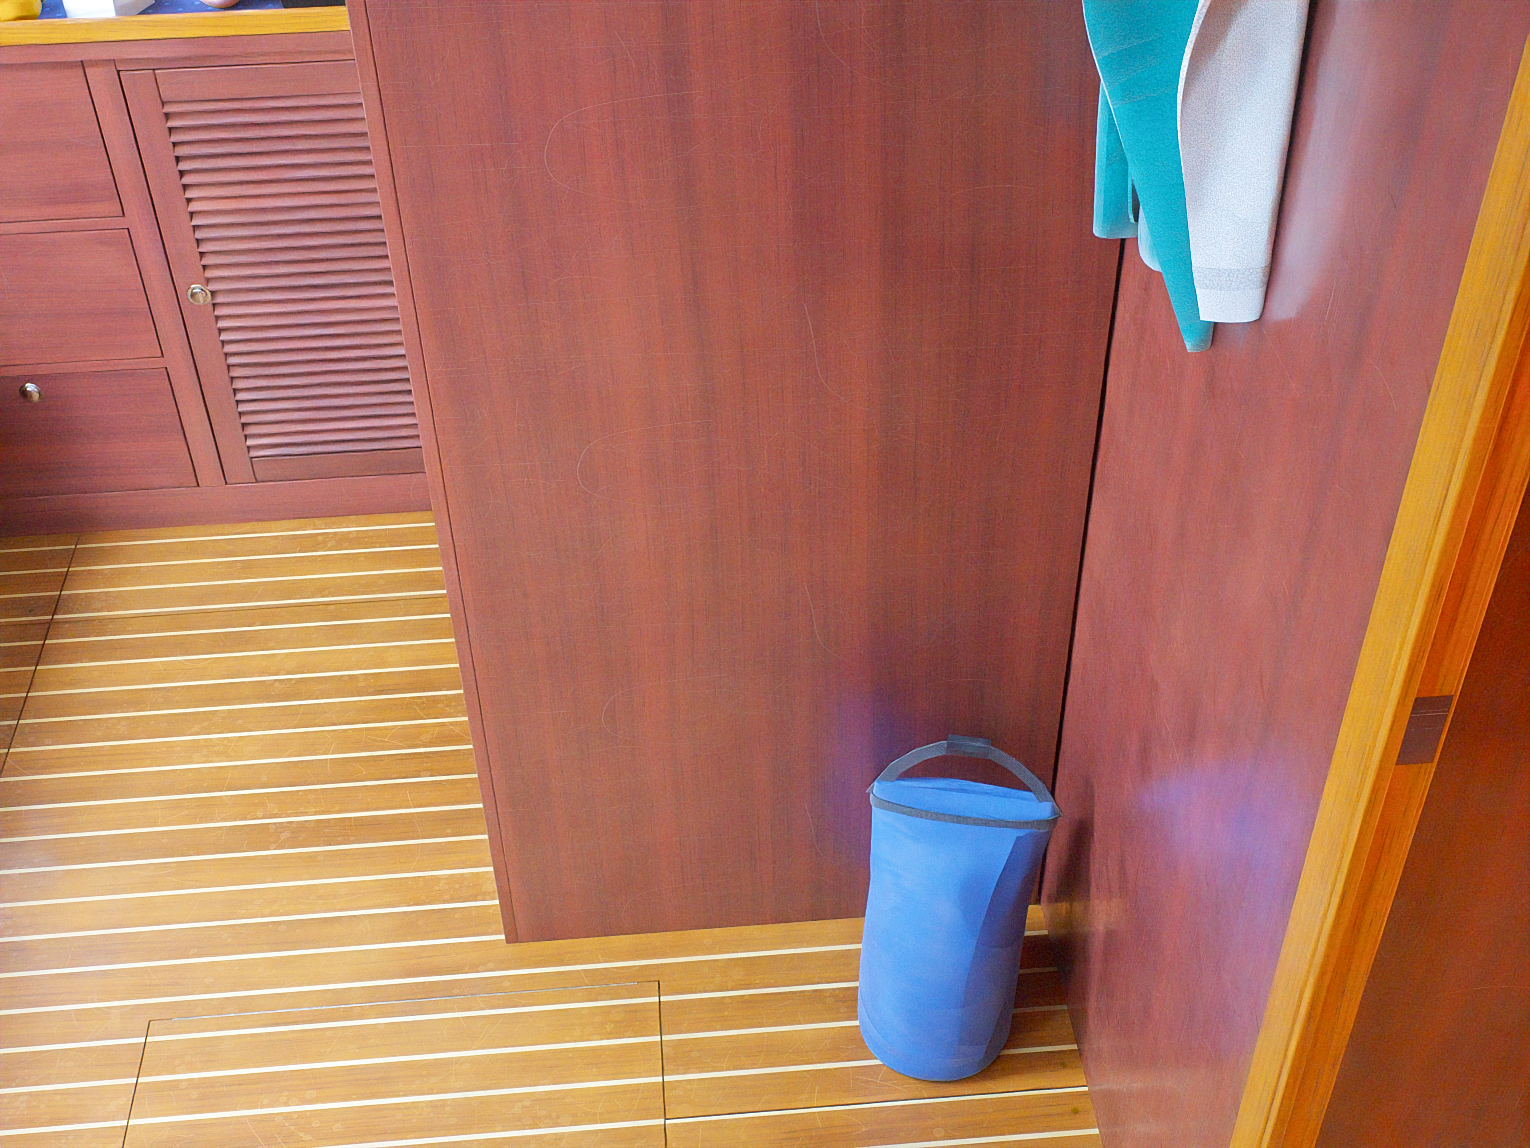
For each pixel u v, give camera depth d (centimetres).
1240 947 144.2
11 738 250.1
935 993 195.3
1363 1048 140.6
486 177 155.3
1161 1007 169.8
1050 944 219.8
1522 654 114.1
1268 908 136.6
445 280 161.4
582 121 152.7
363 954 220.6
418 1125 202.4
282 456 278.4
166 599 271.9
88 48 233.1
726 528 182.2
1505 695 116.4
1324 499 119.5
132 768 245.2
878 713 200.8
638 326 166.1
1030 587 190.5
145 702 255.0
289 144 245.6
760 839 212.7
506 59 148.7
